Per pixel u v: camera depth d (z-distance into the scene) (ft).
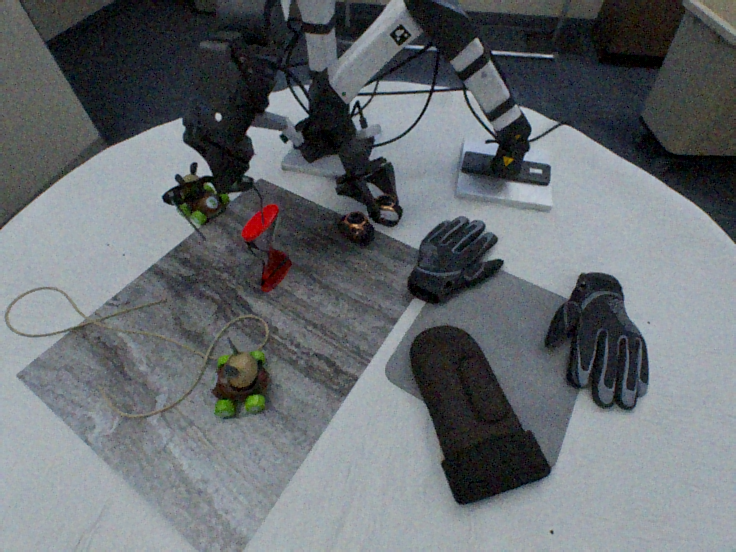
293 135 1.995
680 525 1.639
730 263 2.432
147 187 3.024
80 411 1.959
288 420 1.917
